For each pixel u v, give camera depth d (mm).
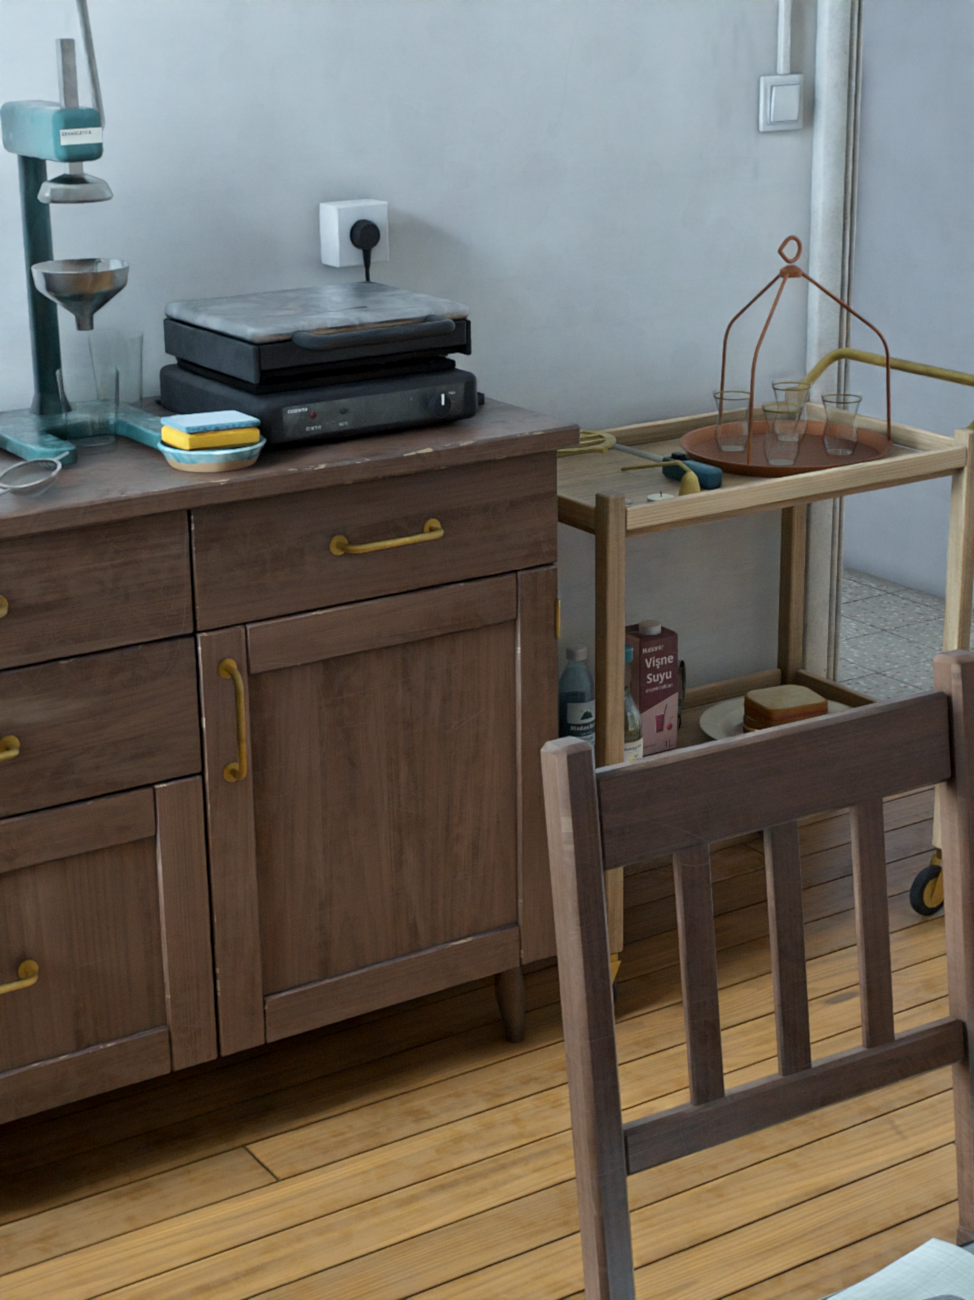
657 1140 1584
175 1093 2916
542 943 2945
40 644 2439
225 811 2624
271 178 2958
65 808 2508
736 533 3562
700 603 3559
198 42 2853
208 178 2909
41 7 2731
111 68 2799
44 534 2408
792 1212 2628
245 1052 3019
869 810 1651
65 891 2542
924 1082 2916
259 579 2569
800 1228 2595
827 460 3214
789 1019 1637
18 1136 2818
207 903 2643
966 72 4635
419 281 3123
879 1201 2647
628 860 1540
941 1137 2784
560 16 3138
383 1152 2768
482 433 2699
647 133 3270
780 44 3353
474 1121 2837
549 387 3290
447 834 2821
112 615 2477
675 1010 3118
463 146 3106
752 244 3430
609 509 2850
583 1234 1579
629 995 3163
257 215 2961
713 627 3587
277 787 2663
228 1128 2829
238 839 2643
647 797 1542
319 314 2662
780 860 1614
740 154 3373
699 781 1563
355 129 3008
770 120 3375
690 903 1577
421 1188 2689
